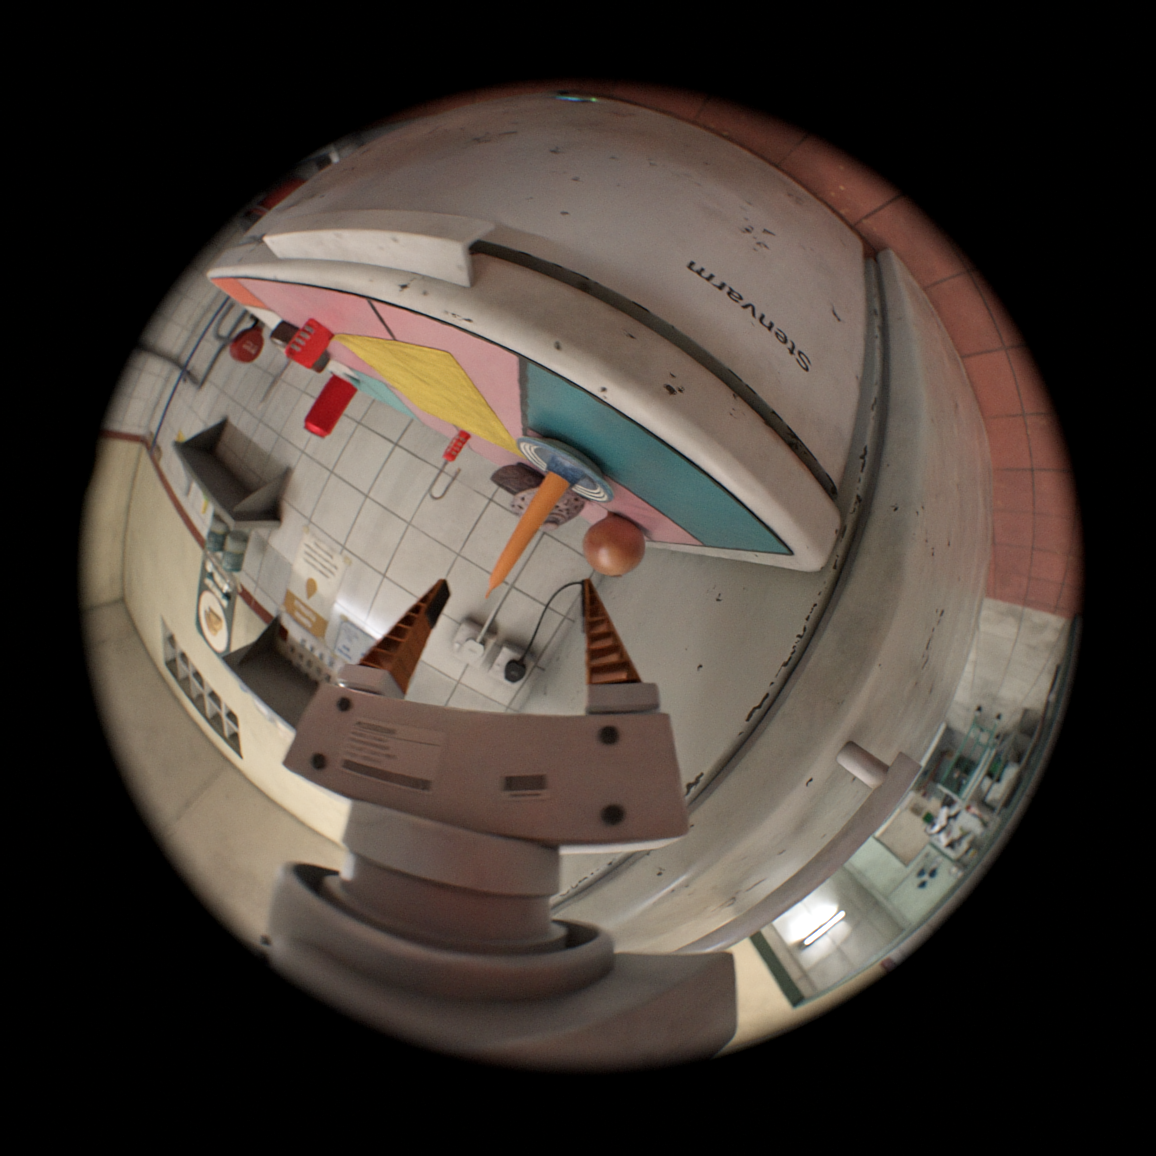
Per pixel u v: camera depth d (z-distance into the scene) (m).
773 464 0.144
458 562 0.700
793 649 0.186
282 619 0.624
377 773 0.067
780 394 0.144
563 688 0.556
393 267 0.091
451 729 0.084
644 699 0.103
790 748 0.141
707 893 0.141
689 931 0.167
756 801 0.136
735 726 0.194
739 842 0.129
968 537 0.157
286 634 0.631
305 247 0.055
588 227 0.108
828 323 0.143
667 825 0.060
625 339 0.122
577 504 0.389
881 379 0.175
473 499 0.685
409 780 0.067
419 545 0.678
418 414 0.433
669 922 0.146
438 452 0.654
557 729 0.087
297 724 0.496
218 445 0.471
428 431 0.641
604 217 0.107
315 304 0.115
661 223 0.112
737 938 0.079
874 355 0.176
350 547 0.645
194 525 0.483
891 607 0.124
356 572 0.657
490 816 0.062
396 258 0.082
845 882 1.478
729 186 0.104
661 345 0.125
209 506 0.498
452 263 0.086
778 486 0.146
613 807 0.064
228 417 0.464
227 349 0.376
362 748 0.072
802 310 0.138
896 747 0.167
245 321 0.369
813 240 0.127
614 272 0.118
